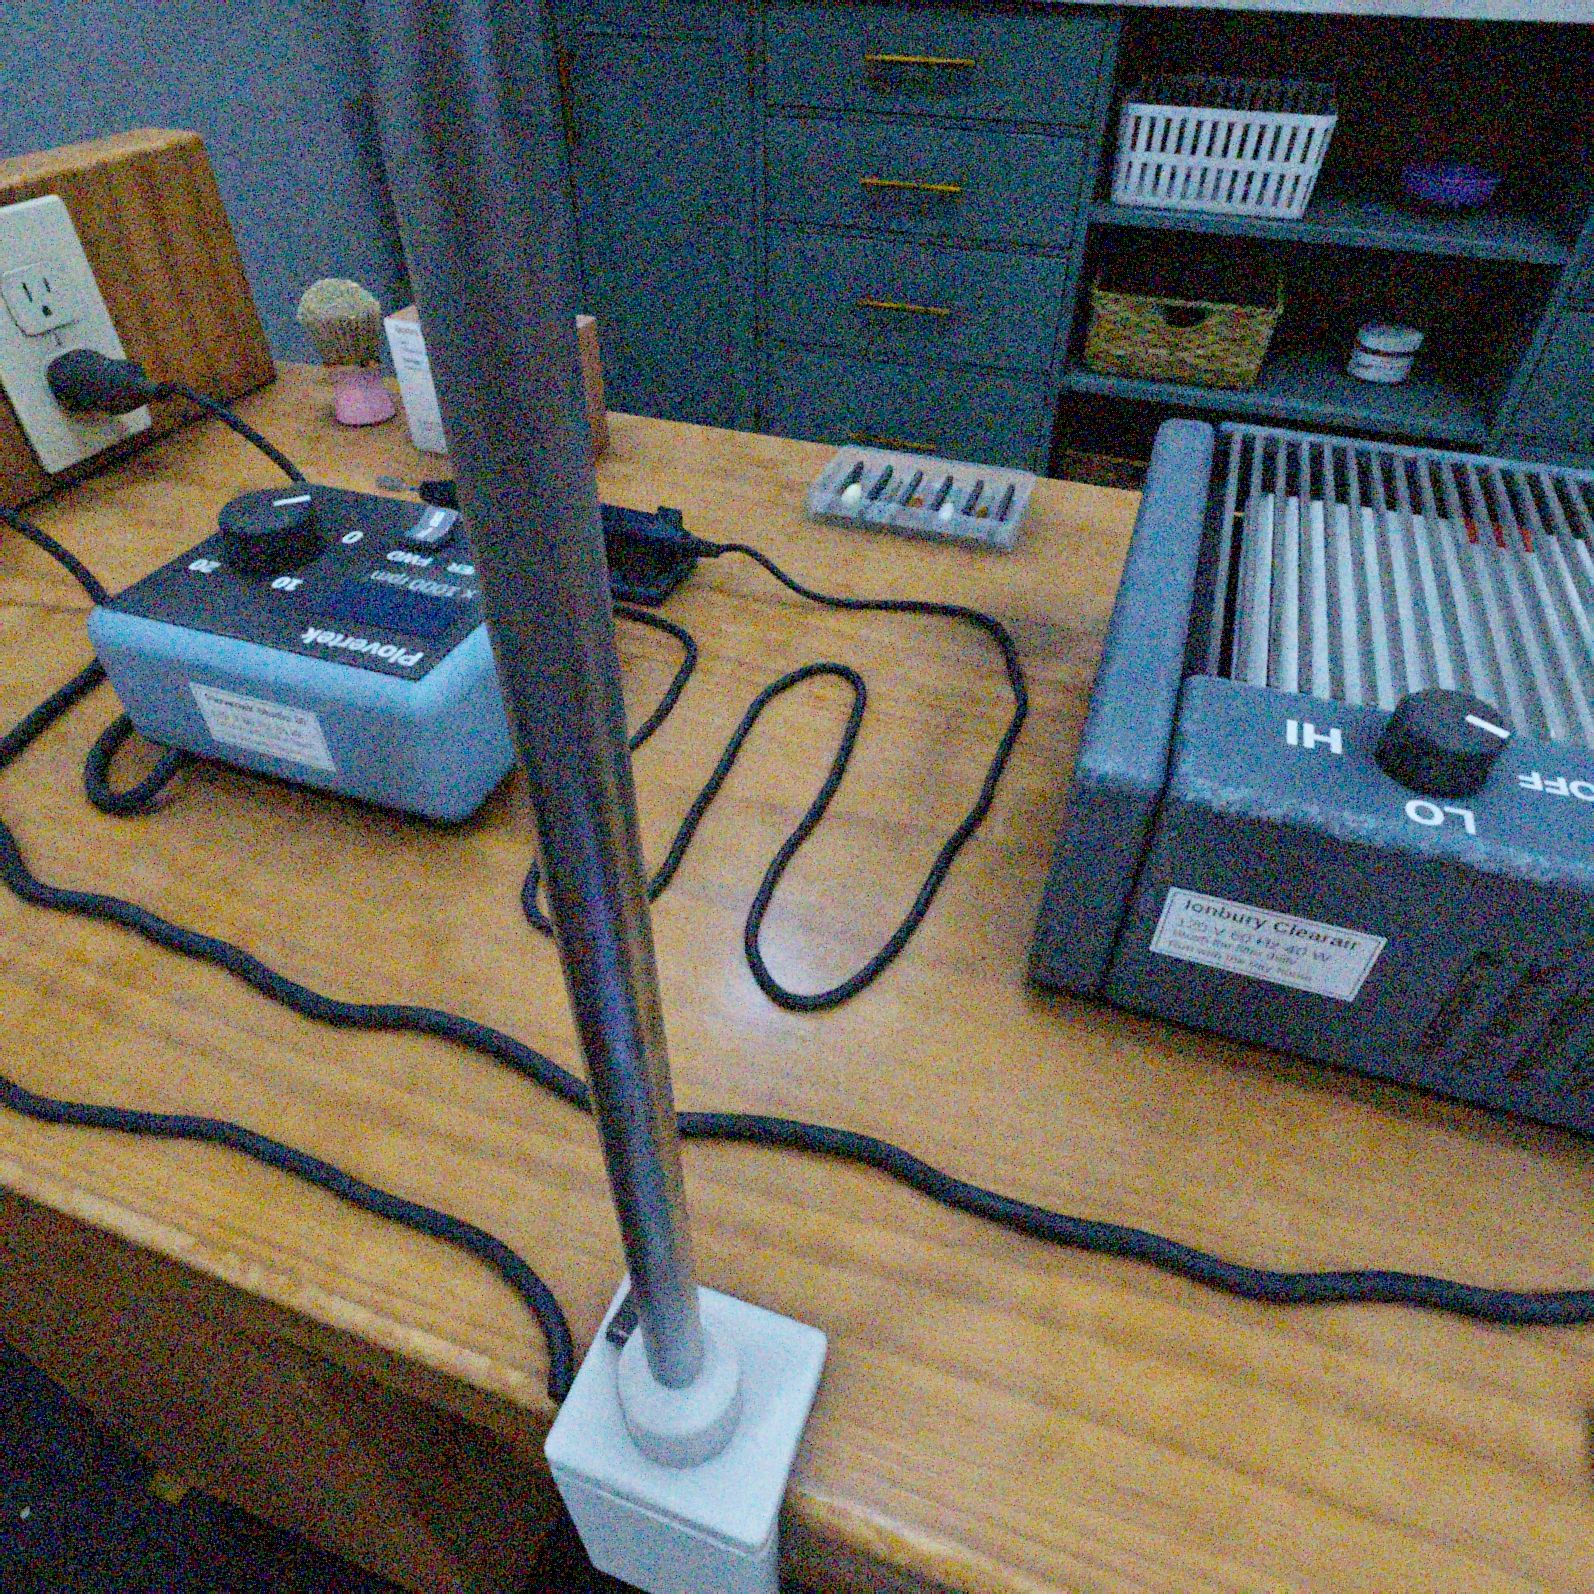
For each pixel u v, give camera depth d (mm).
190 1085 286
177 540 513
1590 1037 251
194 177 582
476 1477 642
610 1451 210
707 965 318
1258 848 249
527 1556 766
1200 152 1521
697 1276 248
